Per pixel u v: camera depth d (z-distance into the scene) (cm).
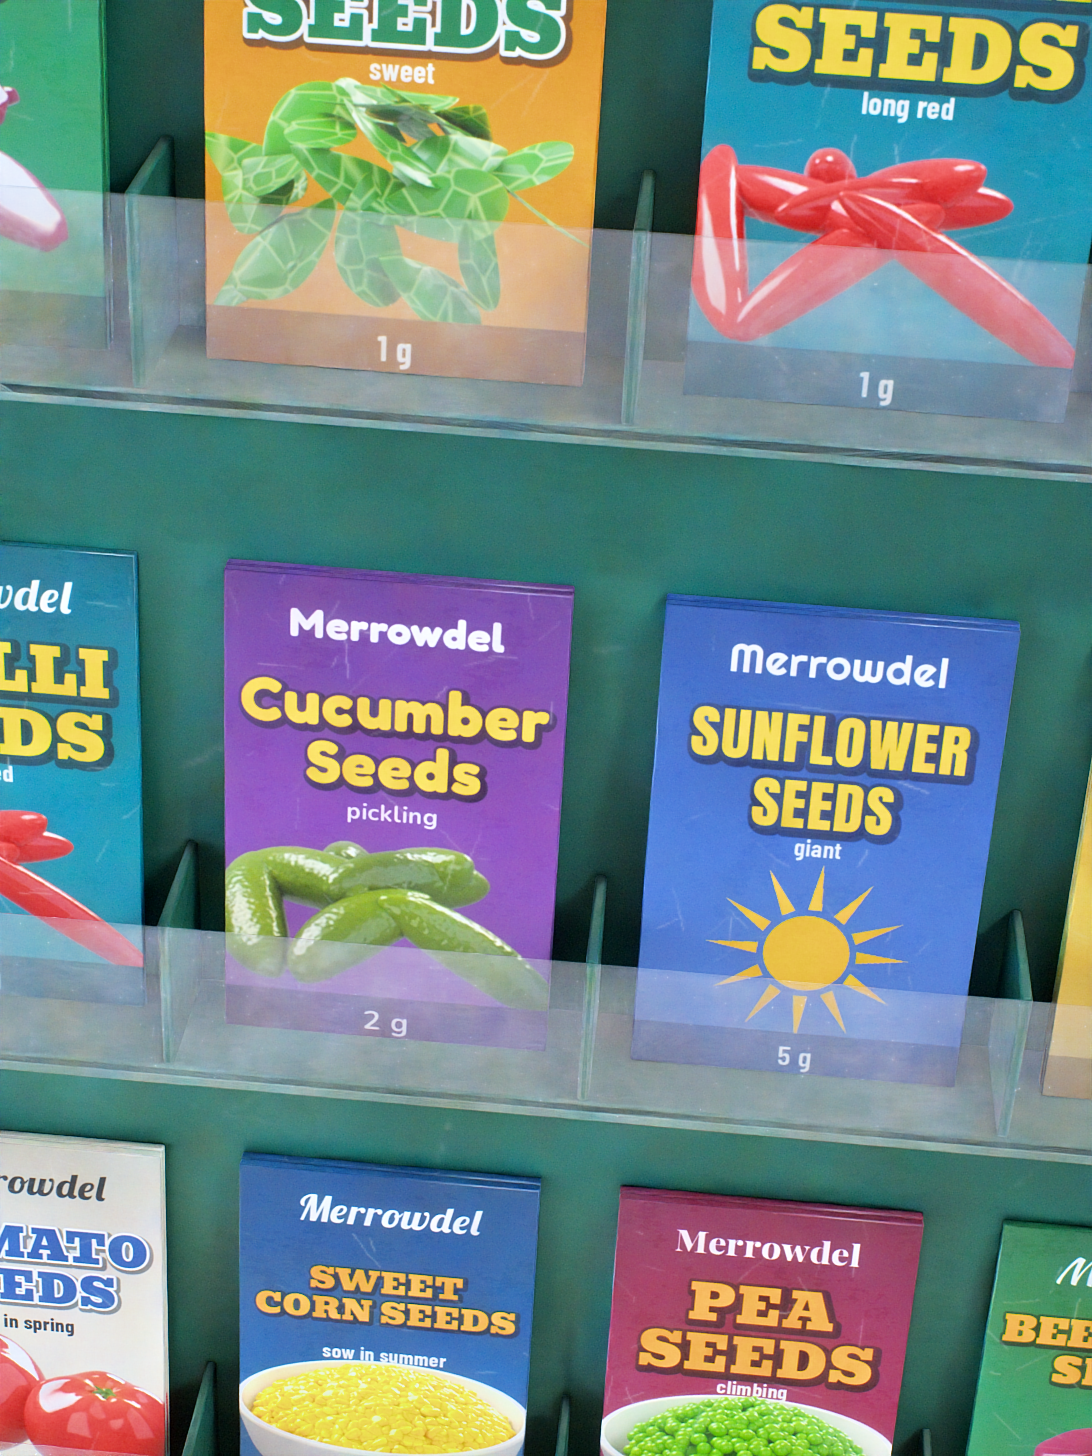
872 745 62.3
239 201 55.6
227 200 55.6
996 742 62.0
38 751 64.5
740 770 62.9
